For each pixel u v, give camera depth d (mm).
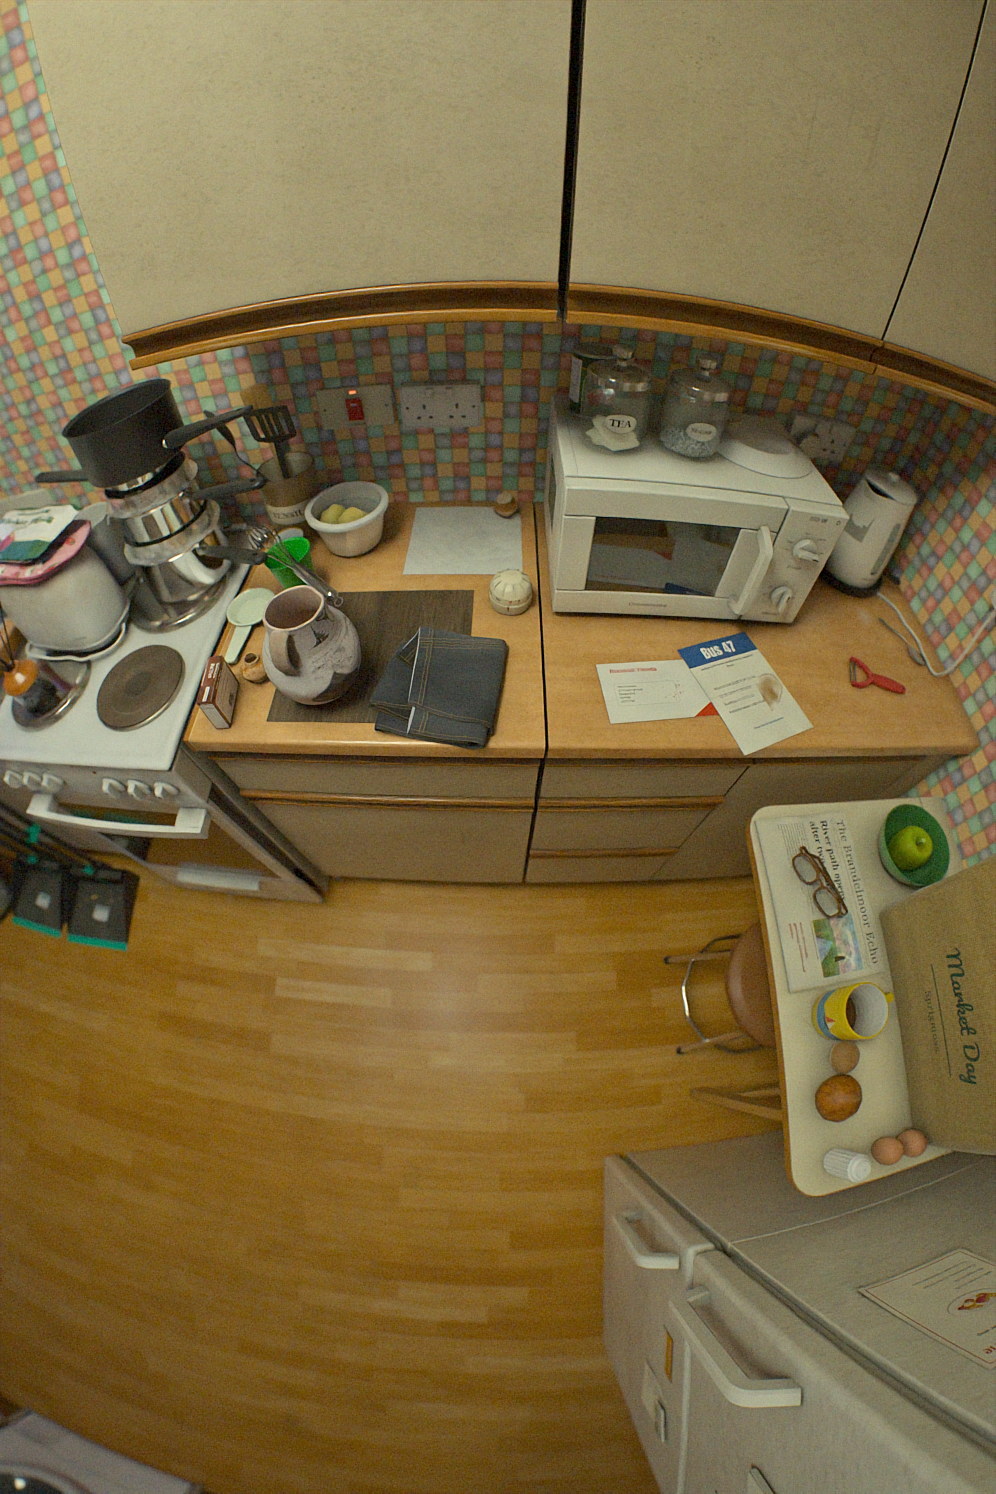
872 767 831
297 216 382
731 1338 318
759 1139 1004
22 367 672
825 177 316
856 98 236
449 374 820
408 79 273
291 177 345
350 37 231
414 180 362
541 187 370
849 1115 515
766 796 924
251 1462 483
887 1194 500
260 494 1020
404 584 911
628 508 673
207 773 827
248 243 399
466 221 402
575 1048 1248
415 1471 528
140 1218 891
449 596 890
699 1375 342
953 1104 451
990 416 619
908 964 616
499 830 1054
